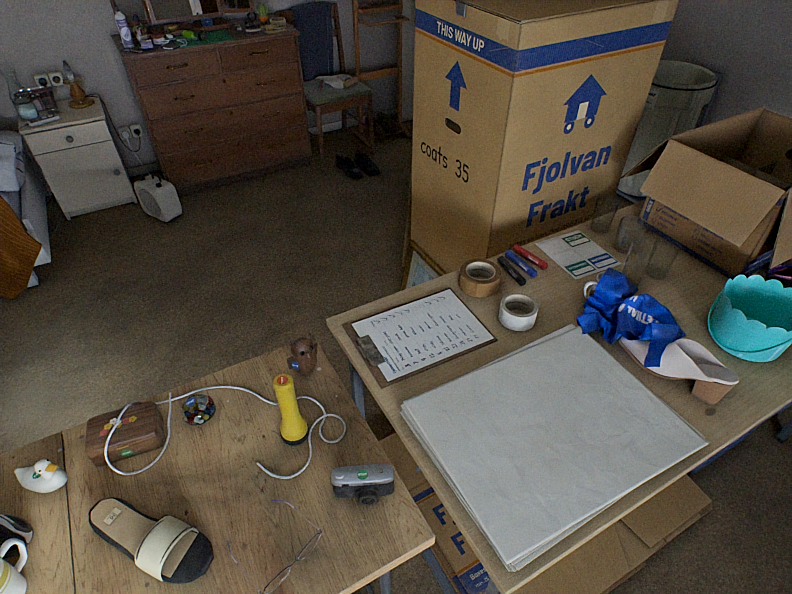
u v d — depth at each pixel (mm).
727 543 1639
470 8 1416
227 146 3165
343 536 952
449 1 1486
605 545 1557
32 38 2758
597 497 936
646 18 1471
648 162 1612
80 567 912
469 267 1420
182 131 2981
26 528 941
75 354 2247
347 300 2506
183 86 2842
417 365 1202
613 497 936
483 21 1387
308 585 889
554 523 901
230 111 3048
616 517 937
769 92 2616
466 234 1833
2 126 2923
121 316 2425
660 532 1589
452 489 972
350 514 983
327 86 3407
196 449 1088
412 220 2183
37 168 3098
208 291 2558
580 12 1342
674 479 997
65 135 2756
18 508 993
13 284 2476
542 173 1650
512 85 1374
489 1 1413
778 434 1908
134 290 2565
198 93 2902
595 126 1641
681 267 1482
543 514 913
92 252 2802
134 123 3253
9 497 1009
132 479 1037
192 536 939
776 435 1917
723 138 1604
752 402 1127
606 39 1442
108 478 1039
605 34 1429
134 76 2698
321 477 1040
